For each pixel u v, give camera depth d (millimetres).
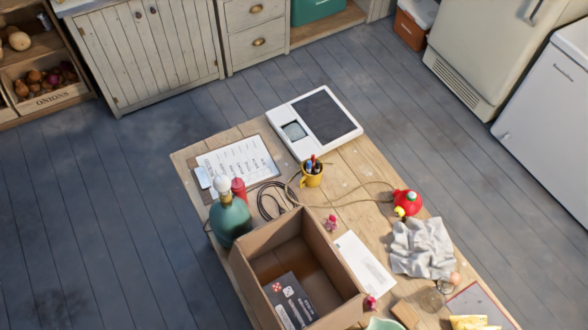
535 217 2539
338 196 1637
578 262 2396
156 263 2338
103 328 2153
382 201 1623
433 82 3098
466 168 2711
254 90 3018
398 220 1589
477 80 2689
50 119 2841
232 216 1368
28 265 2315
